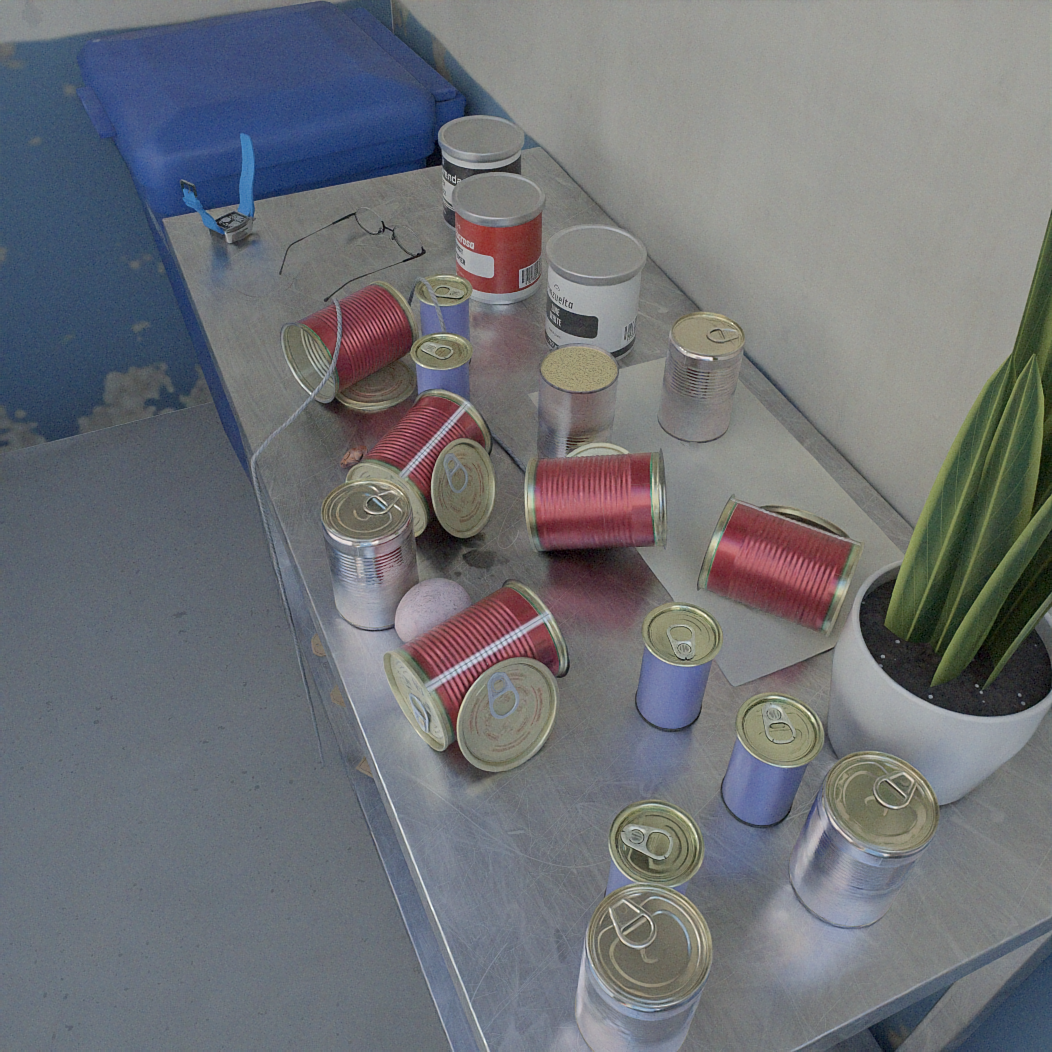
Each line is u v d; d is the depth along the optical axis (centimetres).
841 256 97.7
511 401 109.7
